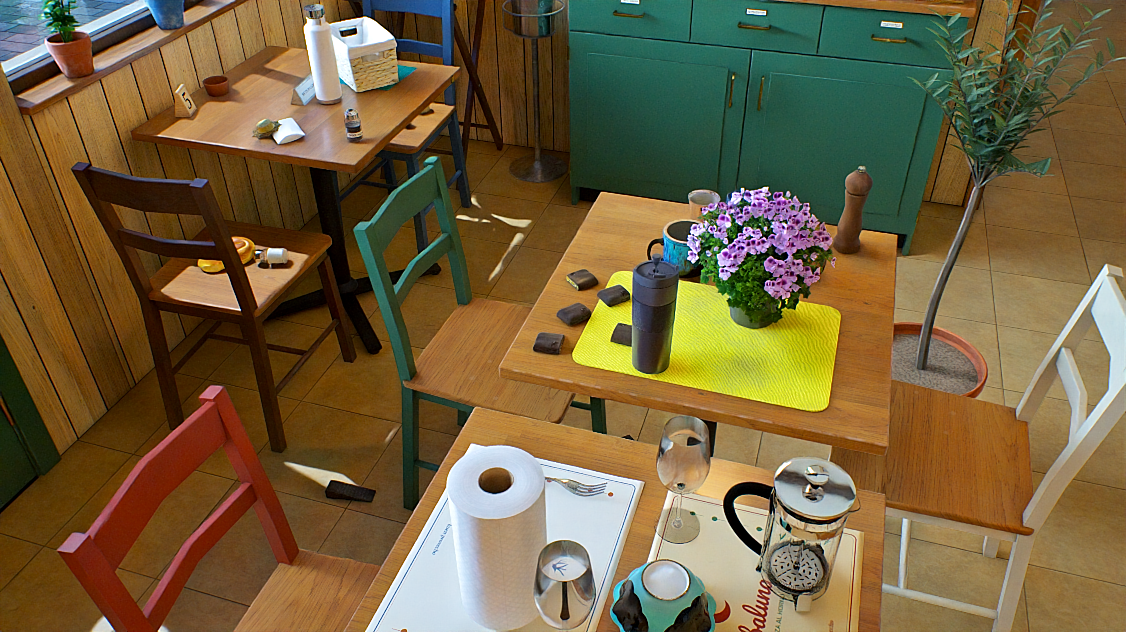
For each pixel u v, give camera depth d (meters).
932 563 2.206
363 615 1.245
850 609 1.246
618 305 1.818
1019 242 3.378
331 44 2.549
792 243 1.588
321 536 2.286
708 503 1.402
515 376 1.672
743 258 1.601
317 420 2.629
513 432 1.532
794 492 1.158
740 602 1.257
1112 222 3.489
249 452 1.525
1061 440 2.541
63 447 2.522
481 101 3.716
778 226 1.602
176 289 2.375
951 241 3.388
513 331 2.219
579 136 3.412
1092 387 2.720
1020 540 1.742
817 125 3.102
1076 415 1.669
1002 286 3.149
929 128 2.995
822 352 1.693
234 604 2.126
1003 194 3.672
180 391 2.736
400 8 3.222
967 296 3.103
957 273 3.216
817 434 1.532
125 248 2.251
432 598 1.266
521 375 1.665
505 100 3.943
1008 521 1.729
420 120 3.210
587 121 3.361
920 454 1.874
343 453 2.521
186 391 2.736
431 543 1.343
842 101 3.028
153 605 1.346
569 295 1.853
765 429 1.561
